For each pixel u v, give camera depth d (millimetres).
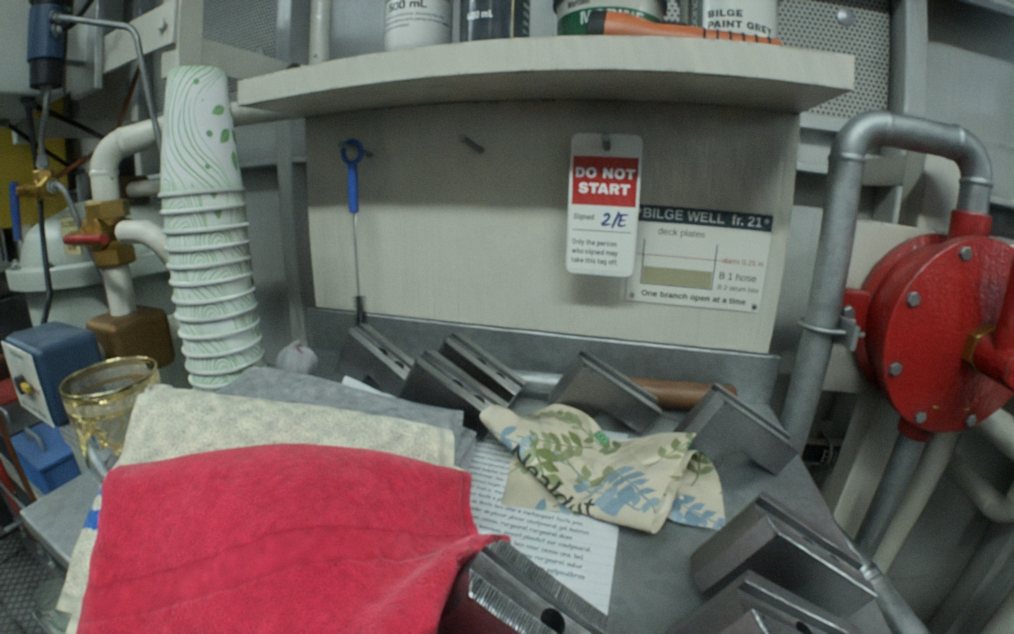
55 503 234
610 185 404
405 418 316
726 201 412
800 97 311
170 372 616
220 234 326
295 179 777
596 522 285
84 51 364
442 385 376
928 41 484
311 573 155
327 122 497
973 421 321
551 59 315
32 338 316
